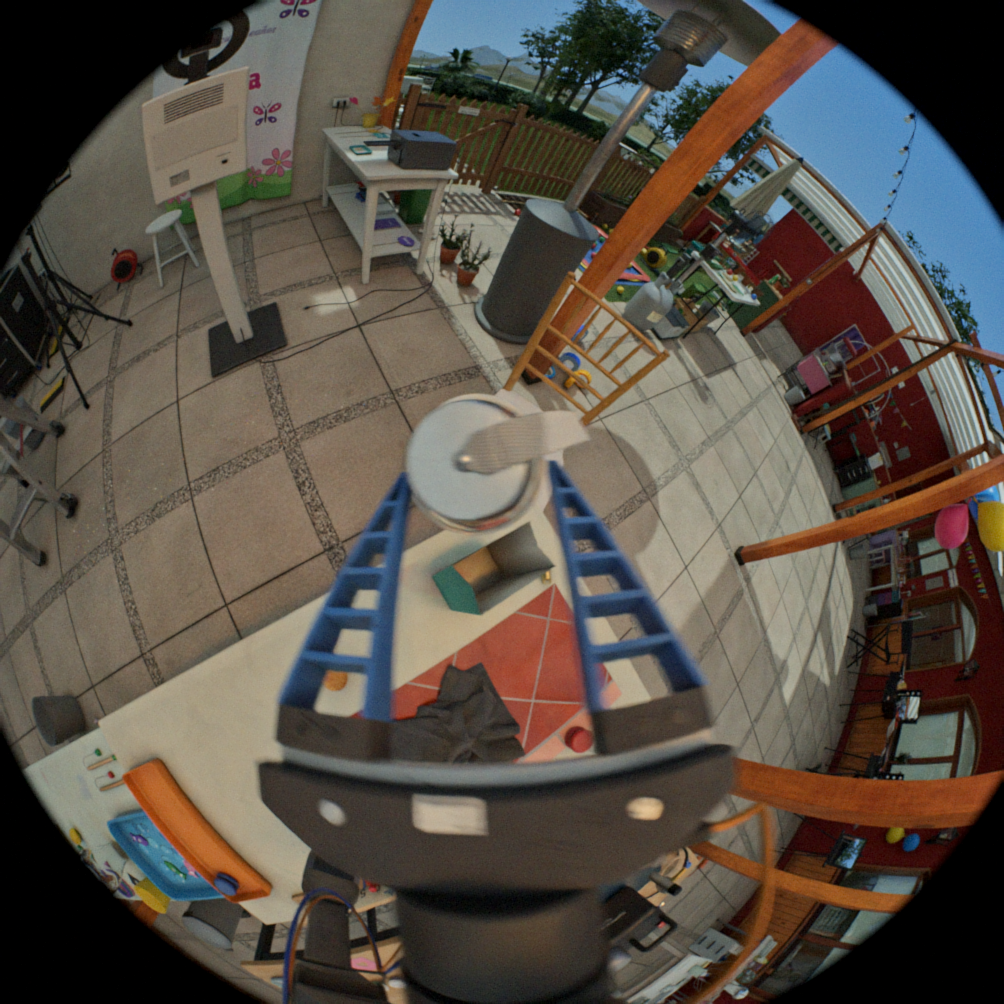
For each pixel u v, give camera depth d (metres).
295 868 0.245
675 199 0.688
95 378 0.695
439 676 0.502
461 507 0.106
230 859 0.173
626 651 0.082
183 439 0.957
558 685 0.572
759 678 1.830
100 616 0.554
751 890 1.124
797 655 2.140
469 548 0.594
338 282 1.502
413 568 0.545
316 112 0.853
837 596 2.931
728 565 1.977
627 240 0.881
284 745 0.060
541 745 0.520
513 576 0.543
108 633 0.558
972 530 1.995
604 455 1.792
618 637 1.483
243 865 0.185
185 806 0.188
